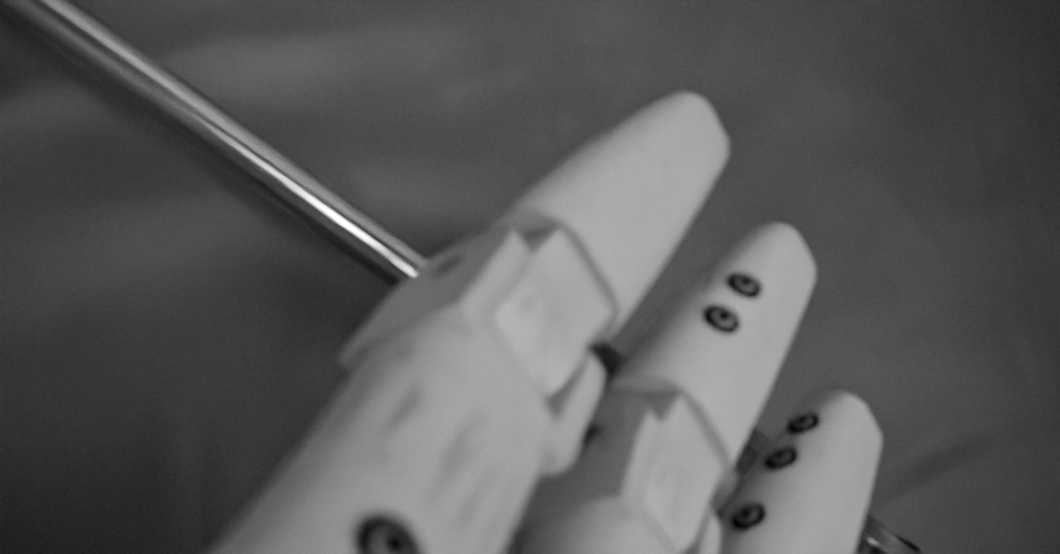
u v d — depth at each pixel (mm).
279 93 161
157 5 155
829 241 212
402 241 144
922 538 203
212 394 143
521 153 180
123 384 138
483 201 174
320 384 151
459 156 174
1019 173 252
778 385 195
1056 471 228
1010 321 234
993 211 242
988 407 223
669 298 188
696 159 82
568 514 64
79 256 140
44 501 130
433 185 170
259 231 153
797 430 93
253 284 150
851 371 205
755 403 82
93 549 131
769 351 85
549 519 65
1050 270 247
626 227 71
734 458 78
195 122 133
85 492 132
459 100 177
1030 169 254
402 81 172
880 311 214
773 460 89
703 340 80
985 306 231
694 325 82
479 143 176
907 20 246
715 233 197
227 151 135
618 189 72
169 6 156
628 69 198
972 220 238
